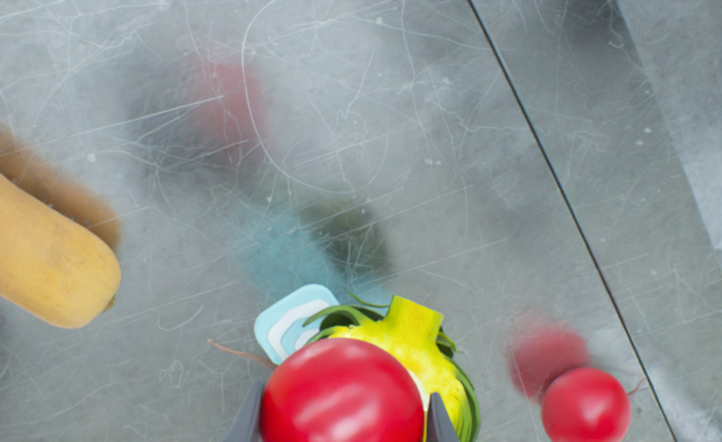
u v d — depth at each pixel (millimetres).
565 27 470
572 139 496
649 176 516
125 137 443
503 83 475
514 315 532
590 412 513
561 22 469
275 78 448
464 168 489
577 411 514
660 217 528
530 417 564
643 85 493
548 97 483
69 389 489
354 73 456
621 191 515
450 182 490
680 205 528
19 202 407
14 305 464
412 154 479
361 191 481
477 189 495
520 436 568
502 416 559
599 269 534
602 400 515
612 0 470
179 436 515
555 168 501
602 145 501
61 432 498
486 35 467
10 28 411
